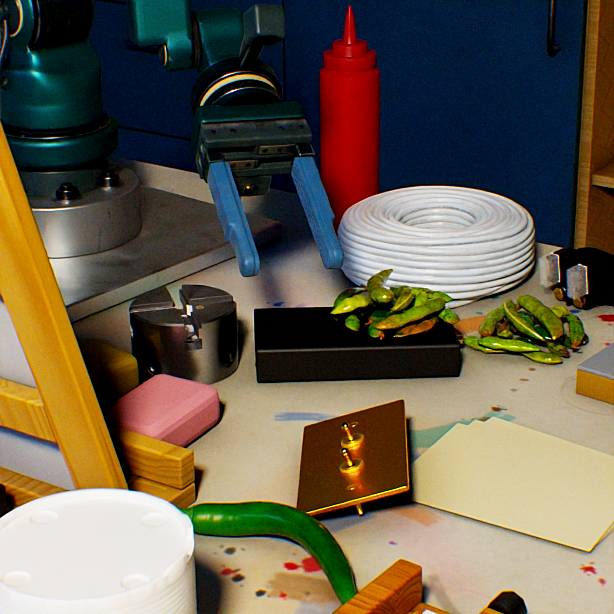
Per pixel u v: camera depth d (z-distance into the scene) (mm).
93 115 1295
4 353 852
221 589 834
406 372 1086
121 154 3070
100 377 1040
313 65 2719
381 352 1079
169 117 2962
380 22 2607
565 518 897
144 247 1310
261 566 856
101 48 3010
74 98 1274
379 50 2626
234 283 1274
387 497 928
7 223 748
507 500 918
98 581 681
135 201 1328
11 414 864
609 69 2467
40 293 771
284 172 1108
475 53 2517
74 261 1280
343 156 1338
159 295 1114
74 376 804
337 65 1313
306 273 1294
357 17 2631
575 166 2479
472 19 2500
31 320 791
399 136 2658
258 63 1109
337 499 886
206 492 937
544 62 2447
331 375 1084
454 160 2607
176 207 1413
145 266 1266
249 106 1094
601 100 2465
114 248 1309
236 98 1088
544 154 2500
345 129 1328
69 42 1292
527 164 2525
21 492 916
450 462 964
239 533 878
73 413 826
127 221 1317
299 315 1133
